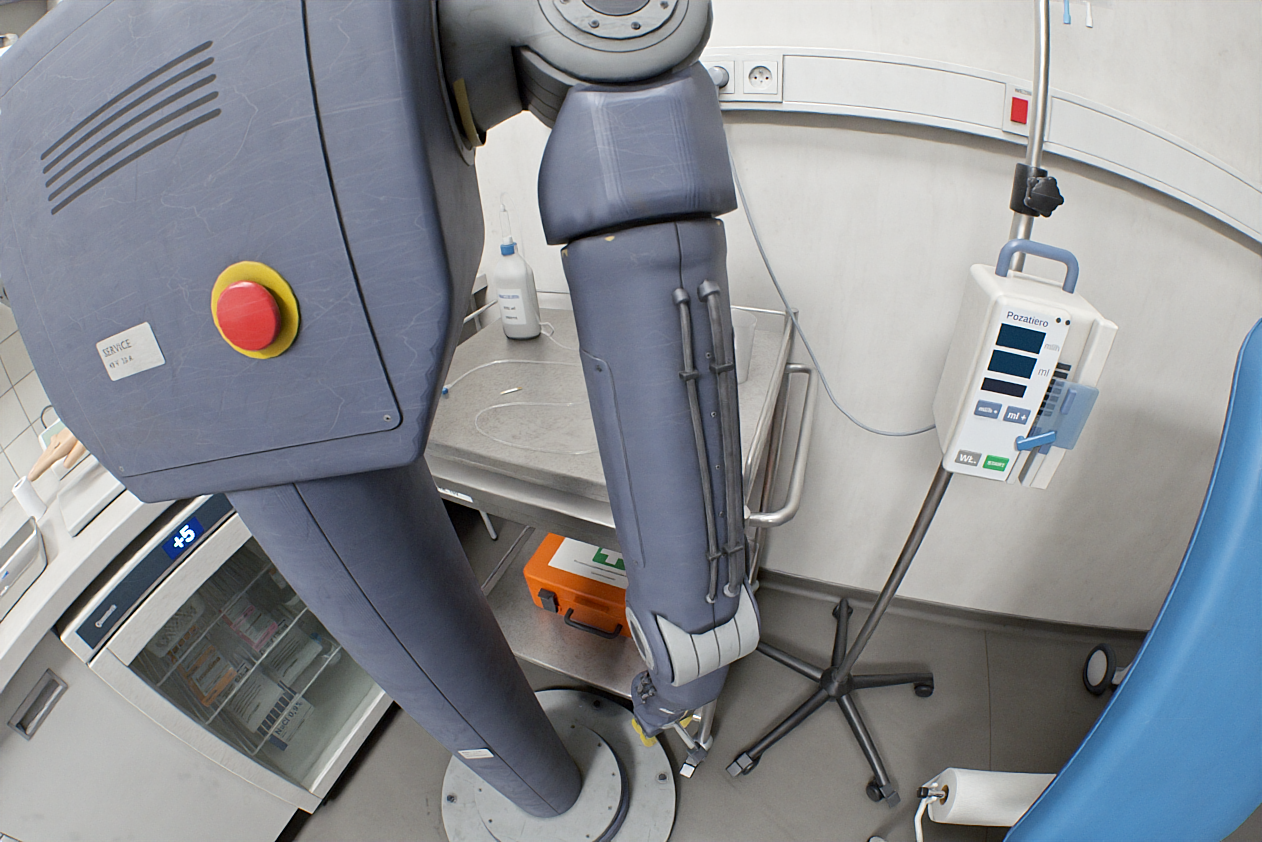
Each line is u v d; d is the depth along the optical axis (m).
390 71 0.137
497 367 0.803
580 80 0.200
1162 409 0.650
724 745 1.001
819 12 0.577
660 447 0.279
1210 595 0.214
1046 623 1.066
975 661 1.074
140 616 0.452
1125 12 0.316
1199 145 0.363
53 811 0.199
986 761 0.838
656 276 0.237
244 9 0.101
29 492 0.395
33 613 0.272
